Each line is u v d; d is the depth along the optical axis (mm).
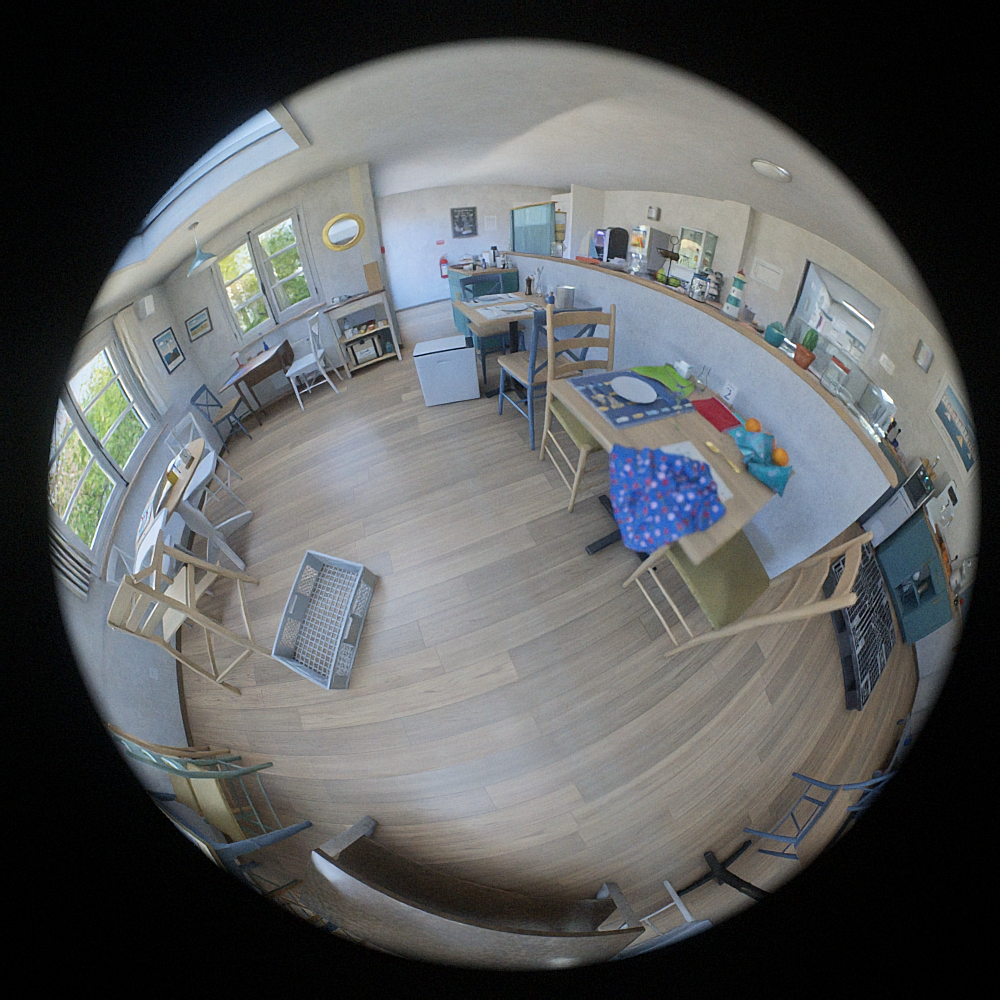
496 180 2250
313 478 1611
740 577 716
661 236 2213
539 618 1109
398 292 3703
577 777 690
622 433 682
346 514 1431
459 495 1493
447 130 578
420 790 641
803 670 737
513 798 641
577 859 402
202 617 554
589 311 983
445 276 3694
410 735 797
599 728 816
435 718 852
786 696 688
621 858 366
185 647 742
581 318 998
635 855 362
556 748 778
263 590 1120
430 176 1671
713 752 643
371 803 555
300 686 850
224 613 986
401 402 2065
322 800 493
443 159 1180
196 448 833
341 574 1209
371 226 1473
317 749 672
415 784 657
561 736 809
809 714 551
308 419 2066
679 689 869
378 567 1245
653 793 585
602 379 841
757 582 693
